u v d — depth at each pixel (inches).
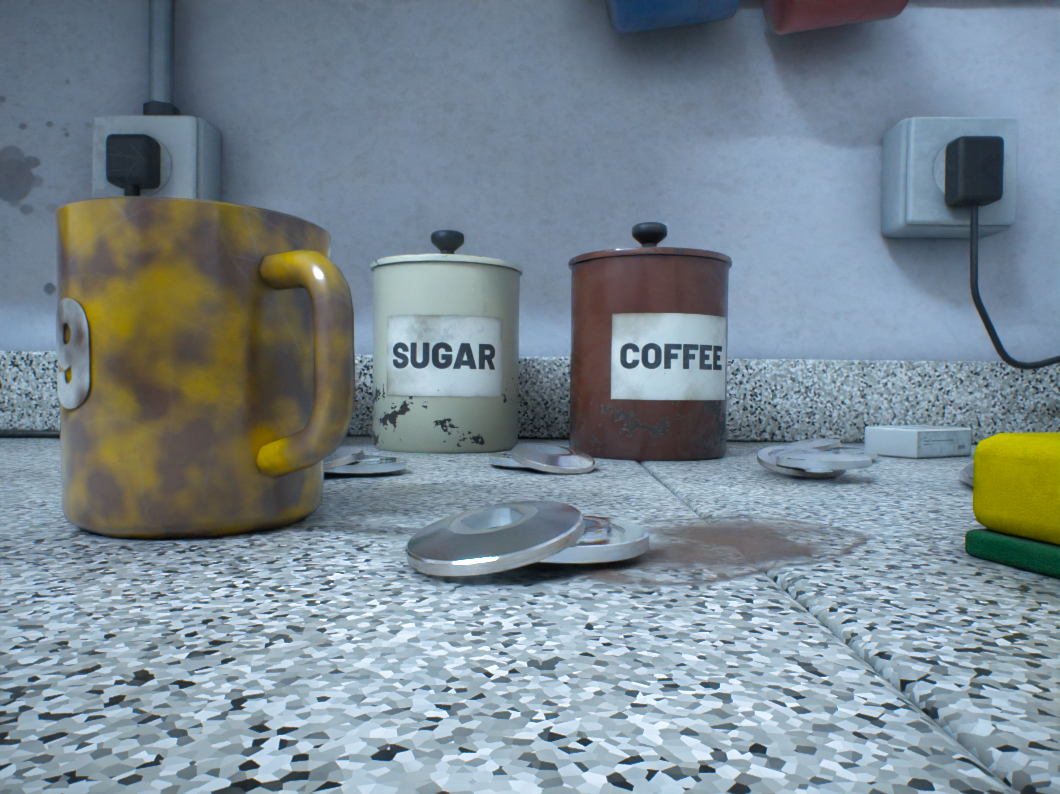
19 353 26.00
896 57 25.77
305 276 8.26
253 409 8.77
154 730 3.89
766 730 3.98
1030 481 7.49
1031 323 25.79
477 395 19.85
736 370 25.31
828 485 14.14
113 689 4.41
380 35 26.25
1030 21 25.62
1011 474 7.69
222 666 4.78
